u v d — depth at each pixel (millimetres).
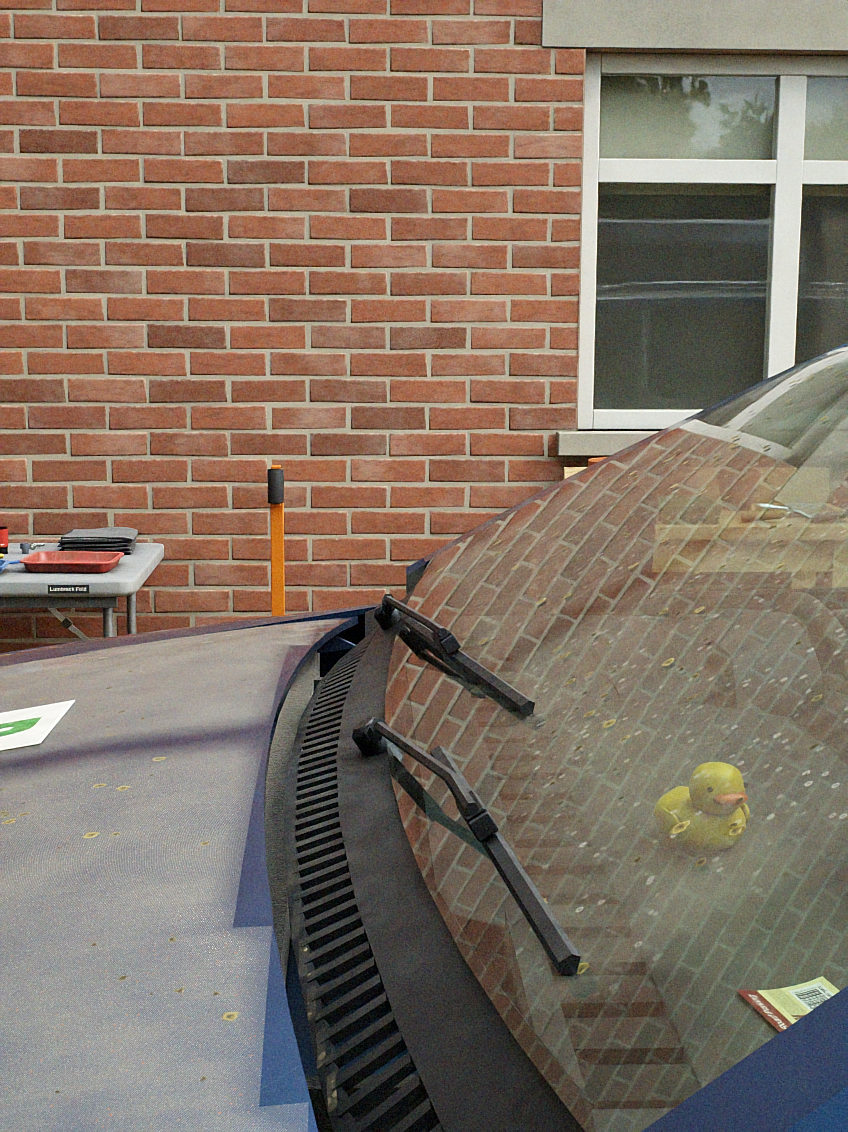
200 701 1556
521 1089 746
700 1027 924
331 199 4257
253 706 1517
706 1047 899
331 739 1481
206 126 4213
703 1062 881
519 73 4224
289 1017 888
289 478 4378
